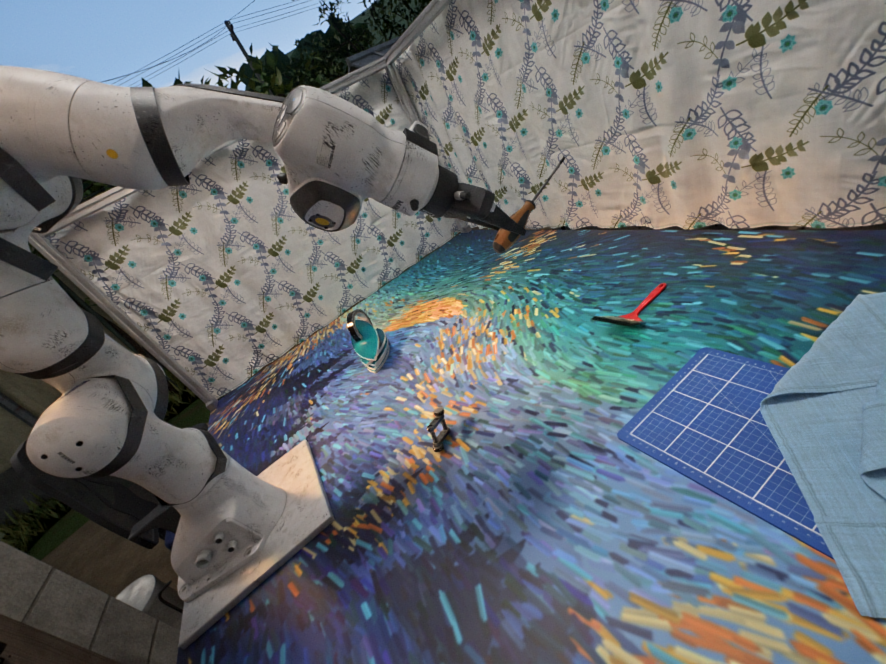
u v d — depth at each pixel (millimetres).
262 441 1003
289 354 1466
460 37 1083
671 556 398
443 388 824
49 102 382
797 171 673
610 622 377
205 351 1354
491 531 511
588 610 393
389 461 715
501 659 393
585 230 1146
